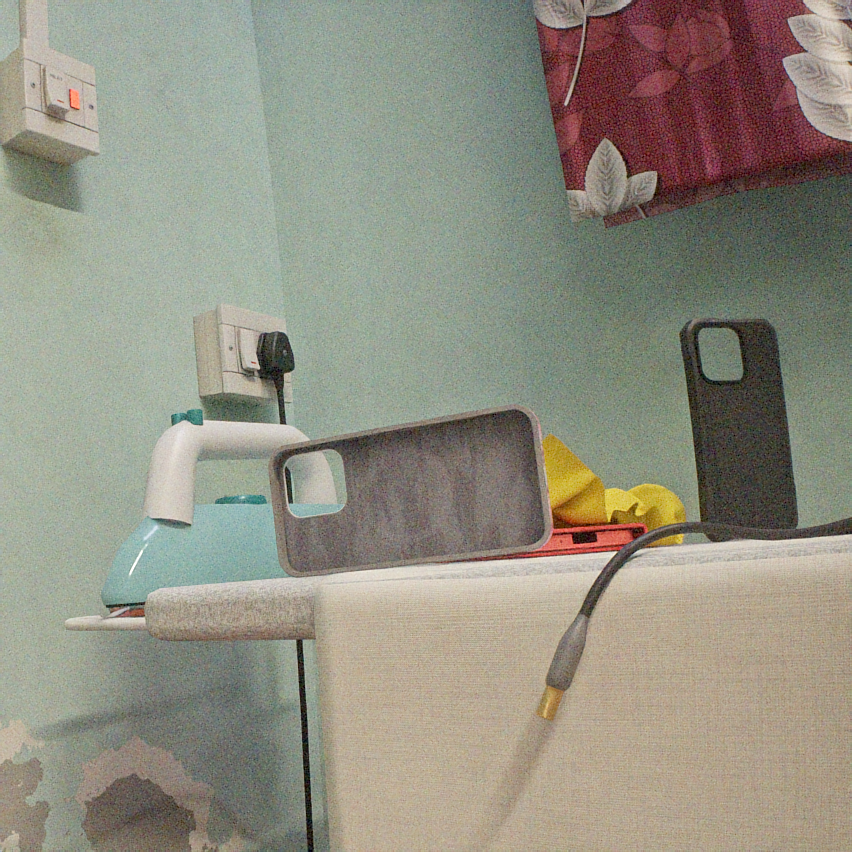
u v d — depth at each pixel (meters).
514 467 0.487
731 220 0.669
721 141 0.576
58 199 0.767
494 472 0.493
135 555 0.614
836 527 0.333
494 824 0.368
